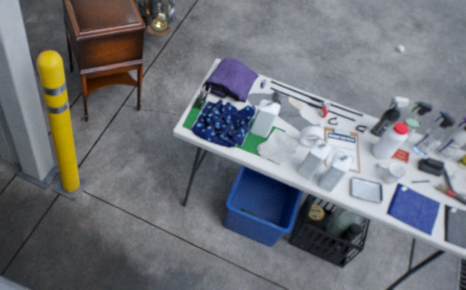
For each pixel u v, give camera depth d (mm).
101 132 3122
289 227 2461
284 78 3509
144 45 3646
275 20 3908
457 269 2675
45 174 2856
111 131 3131
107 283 2520
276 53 3668
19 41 2016
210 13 3919
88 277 2535
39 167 2734
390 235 2780
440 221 1999
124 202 2818
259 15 3936
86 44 2603
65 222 2720
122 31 2597
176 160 3018
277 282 2572
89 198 2822
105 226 2718
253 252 2669
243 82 2350
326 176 1990
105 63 2770
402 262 2682
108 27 2584
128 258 2610
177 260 2617
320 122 2293
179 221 2761
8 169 2914
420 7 4118
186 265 2603
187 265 2603
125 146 3064
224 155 2174
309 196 2737
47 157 2781
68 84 3362
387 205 2033
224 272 2590
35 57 3507
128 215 2768
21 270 2539
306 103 2361
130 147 3061
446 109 3410
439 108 3412
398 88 3510
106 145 3061
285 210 2780
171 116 3234
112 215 2762
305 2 4074
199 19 3866
